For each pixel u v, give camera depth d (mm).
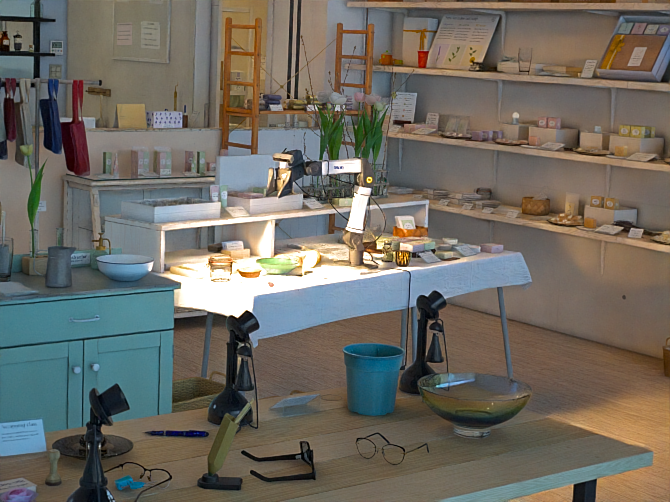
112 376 4921
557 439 3348
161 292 4988
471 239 8776
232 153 8532
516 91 8379
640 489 5331
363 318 8390
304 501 2822
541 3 7601
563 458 3193
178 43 10433
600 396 6739
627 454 3246
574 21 7972
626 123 7708
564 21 8033
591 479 3155
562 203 8131
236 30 13988
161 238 5515
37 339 4711
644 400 6697
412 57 8973
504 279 6424
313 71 9074
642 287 7687
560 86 8089
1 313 4615
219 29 10232
